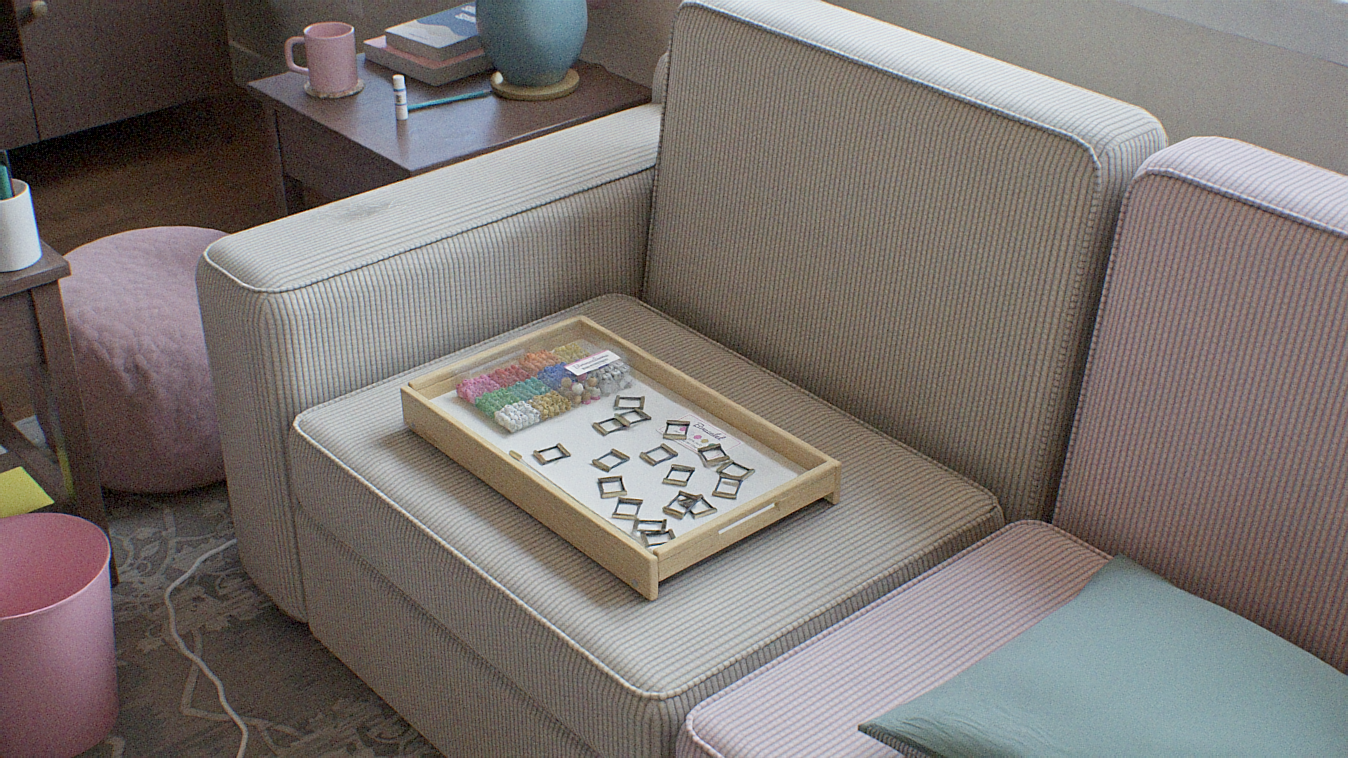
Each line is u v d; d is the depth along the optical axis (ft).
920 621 6.301
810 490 6.778
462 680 7.129
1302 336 6.025
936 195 7.124
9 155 13.857
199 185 13.332
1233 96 7.670
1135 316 6.523
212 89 13.742
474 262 8.019
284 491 7.884
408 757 7.811
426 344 8.016
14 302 7.962
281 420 7.693
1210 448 6.396
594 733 6.289
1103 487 6.798
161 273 9.391
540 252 8.263
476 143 9.007
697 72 8.060
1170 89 7.909
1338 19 6.958
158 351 9.001
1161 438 6.548
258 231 7.844
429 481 7.113
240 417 7.881
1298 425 6.102
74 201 13.088
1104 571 6.267
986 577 6.532
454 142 9.020
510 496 6.944
